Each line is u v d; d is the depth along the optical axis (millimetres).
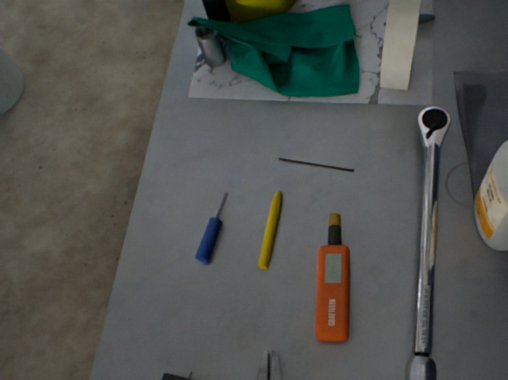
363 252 565
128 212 1624
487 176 511
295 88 639
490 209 513
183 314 545
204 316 544
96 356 531
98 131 1745
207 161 616
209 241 561
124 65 1851
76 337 1476
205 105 648
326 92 634
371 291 548
